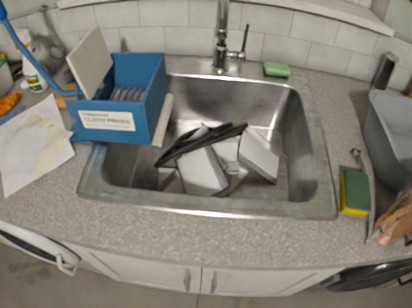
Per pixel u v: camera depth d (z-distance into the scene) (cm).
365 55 70.1
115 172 61.0
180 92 77.5
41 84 67.1
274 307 112.0
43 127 59.9
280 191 70.3
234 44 75.5
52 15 67.3
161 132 58.6
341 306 108.8
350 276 71.4
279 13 65.2
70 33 73.7
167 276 80.1
